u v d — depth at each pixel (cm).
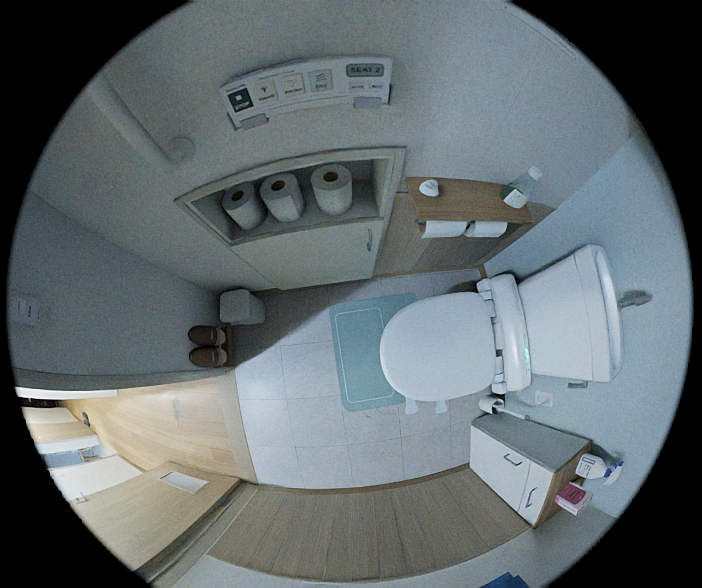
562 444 39.4
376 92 19.4
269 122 24.9
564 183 35.0
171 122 16.6
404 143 33.1
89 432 82.0
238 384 109.2
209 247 59.7
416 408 65.2
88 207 18.8
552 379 60.3
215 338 88.1
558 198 43.2
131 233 37.5
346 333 112.9
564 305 41.6
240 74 14.1
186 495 61.3
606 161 16.2
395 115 26.4
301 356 111.7
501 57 9.0
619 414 19.0
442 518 54.5
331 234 63.4
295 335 114.1
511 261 86.5
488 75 14.0
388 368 67.3
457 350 66.5
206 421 104.3
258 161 33.1
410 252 88.0
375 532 54.7
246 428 103.8
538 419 65.1
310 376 109.5
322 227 58.9
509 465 54.3
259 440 102.2
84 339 24.2
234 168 33.0
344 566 34.7
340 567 34.1
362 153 34.7
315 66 14.4
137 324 48.1
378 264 98.4
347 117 26.6
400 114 26.1
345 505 77.9
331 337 113.3
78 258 22.0
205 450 99.8
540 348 53.5
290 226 58.9
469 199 41.5
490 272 107.1
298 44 11.6
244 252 64.7
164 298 63.9
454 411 102.4
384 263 98.0
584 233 38.6
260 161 33.2
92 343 27.2
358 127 29.0
